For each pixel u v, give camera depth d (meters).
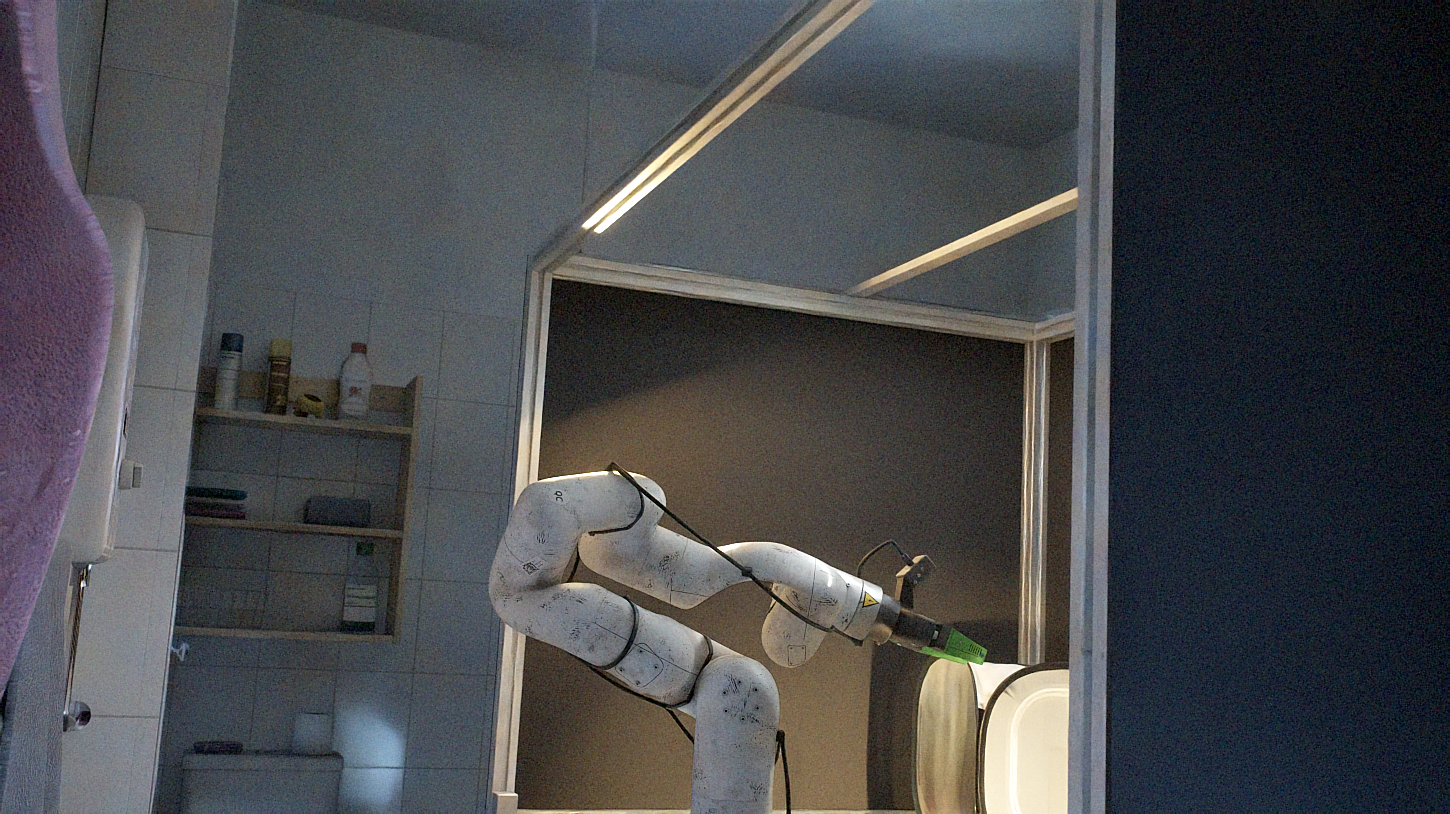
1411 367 0.994
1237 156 0.960
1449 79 1.041
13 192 0.793
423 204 3.920
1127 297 0.913
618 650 1.597
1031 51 3.867
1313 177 0.982
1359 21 1.015
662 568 1.714
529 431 2.552
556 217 4.053
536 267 2.555
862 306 2.832
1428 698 0.964
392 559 3.745
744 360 2.758
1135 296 0.915
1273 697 0.917
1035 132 4.489
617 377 2.658
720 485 2.709
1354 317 0.981
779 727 2.694
